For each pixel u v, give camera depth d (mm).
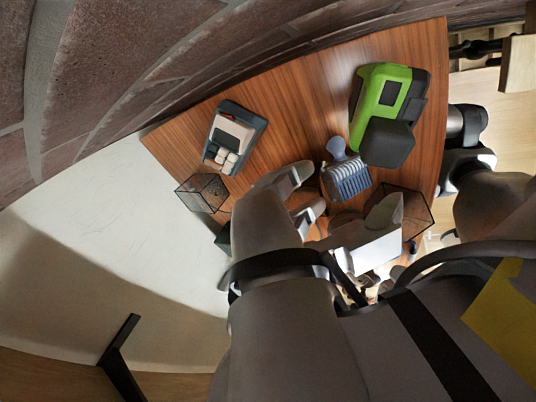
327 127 246
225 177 397
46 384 122
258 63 265
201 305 501
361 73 132
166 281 423
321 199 210
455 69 619
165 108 304
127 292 335
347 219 325
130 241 365
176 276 451
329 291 58
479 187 239
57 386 130
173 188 484
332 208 372
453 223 1326
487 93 640
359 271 93
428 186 262
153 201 428
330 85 202
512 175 220
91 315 262
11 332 149
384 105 91
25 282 189
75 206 280
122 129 275
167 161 416
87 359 227
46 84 51
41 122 76
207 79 224
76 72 56
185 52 97
